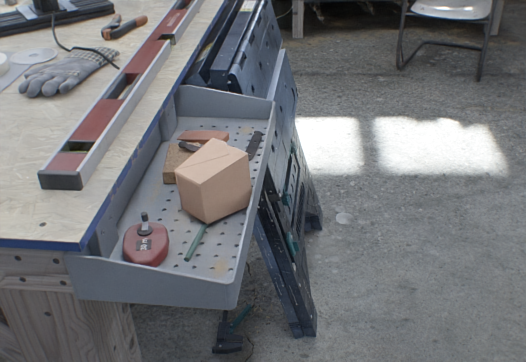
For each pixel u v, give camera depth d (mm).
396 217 2318
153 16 1565
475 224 2263
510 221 2271
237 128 1243
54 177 852
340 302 1938
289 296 1707
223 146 960
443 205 2375
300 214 1914
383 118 3033
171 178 1060
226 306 805
